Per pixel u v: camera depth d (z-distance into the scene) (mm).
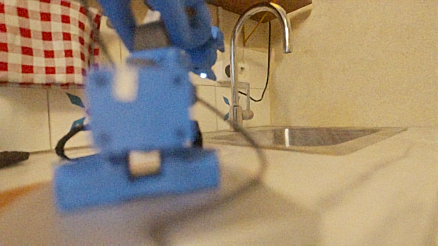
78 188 113
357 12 722
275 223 92
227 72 745
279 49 942
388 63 668
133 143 113
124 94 111
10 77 377
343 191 164
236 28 693
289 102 920
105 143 117
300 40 871
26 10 391
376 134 471
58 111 477
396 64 654
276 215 98
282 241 92
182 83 121
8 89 426
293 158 286
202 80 730
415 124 630
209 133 698
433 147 314
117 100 111
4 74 372
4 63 373
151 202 120
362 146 335
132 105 113
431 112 604
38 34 406
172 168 128
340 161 258
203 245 81
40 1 407
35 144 451
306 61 857
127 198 121
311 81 846
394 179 186
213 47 323
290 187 179
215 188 138
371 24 695
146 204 118
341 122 775
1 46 370
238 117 707
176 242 81
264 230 89
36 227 98
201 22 277
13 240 88
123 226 95
